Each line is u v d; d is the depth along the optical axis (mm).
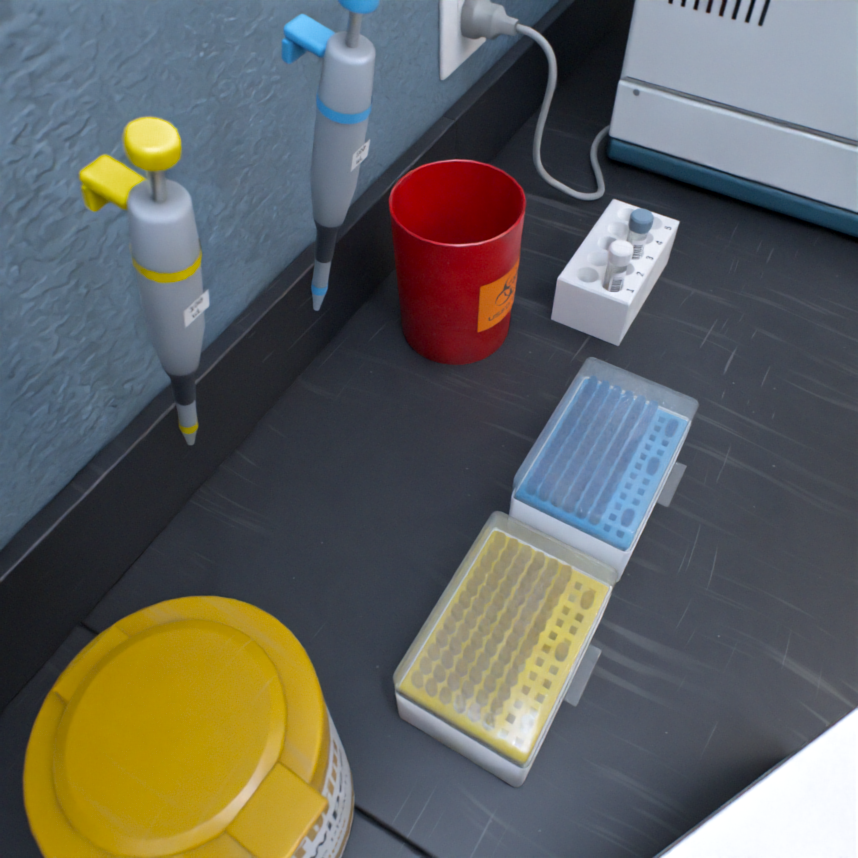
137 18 380
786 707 470
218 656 323
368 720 467
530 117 853
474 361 637
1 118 339
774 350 644
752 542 537
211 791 291
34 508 452
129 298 451
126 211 423
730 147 716
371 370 634
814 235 731
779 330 657
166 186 295
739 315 668
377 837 429
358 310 676
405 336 651
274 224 547
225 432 566
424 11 607
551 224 743
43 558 450
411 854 424
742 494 560
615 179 785
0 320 380
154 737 303
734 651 491
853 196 689
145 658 322
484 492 563
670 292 686
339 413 608
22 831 433
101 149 392
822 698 473
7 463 421
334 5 508
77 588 488
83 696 313
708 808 437
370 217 627
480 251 537
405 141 664
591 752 455
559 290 636
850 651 490
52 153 368
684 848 328
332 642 496
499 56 761
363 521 549
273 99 492
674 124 728
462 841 428
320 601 513
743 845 329
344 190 423
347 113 377
